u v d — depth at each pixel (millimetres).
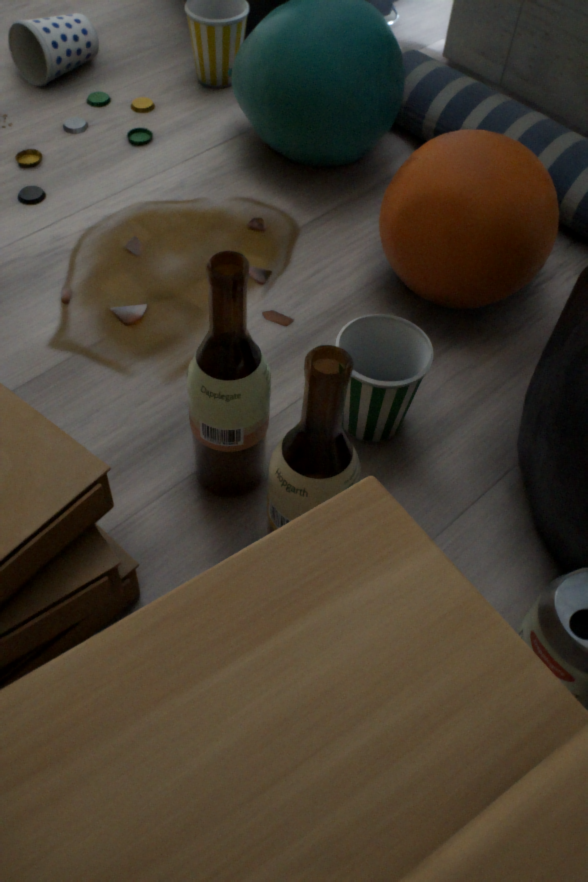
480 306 772
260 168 951
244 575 350
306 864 282
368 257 861
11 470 512
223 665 325
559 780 64
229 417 579
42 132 979
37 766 298
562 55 977
